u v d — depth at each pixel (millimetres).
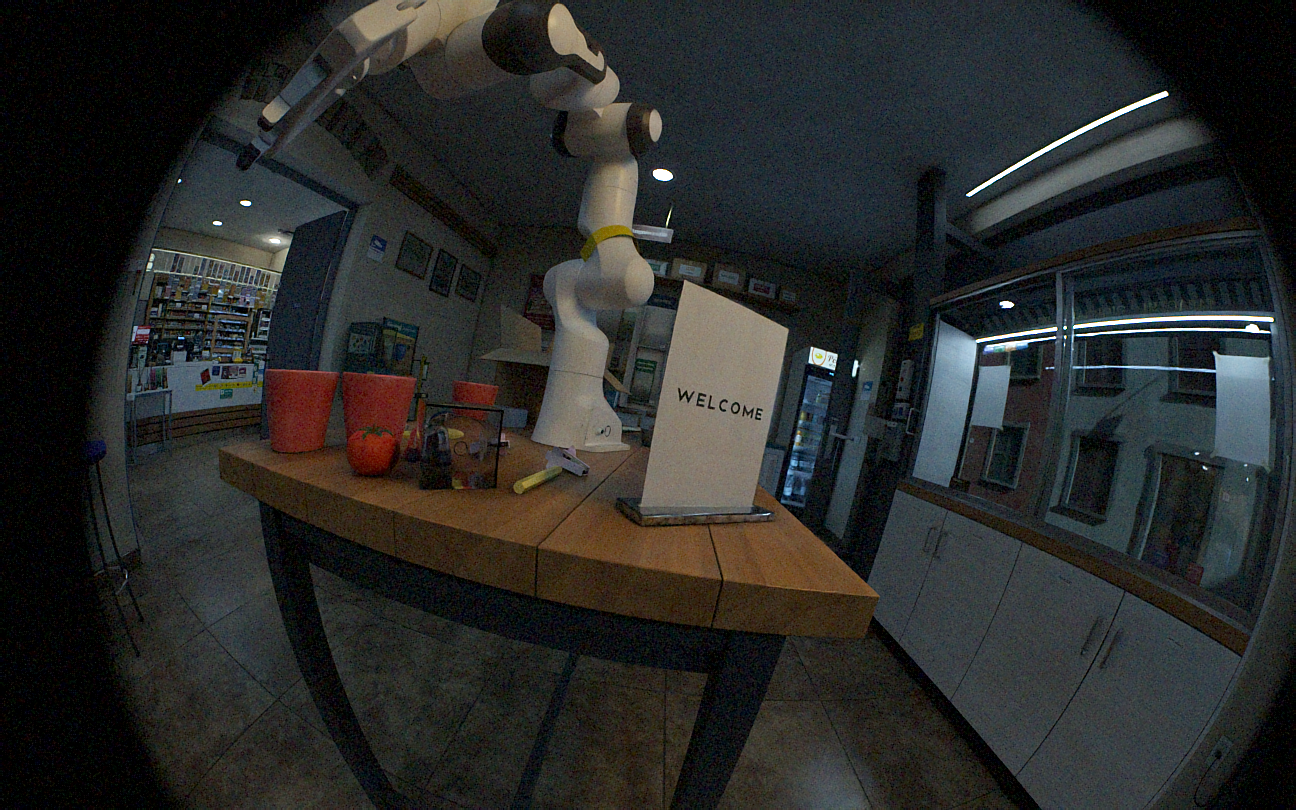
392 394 324
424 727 723
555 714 785
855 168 1855
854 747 1026
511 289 3699
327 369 1716
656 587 234
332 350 1694
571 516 293
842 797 808
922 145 1367
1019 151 983
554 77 255
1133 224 590
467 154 1901
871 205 2251
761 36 869
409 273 2277
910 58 737
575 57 188
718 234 3464
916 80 872
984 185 1431
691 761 345
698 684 1289
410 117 1183
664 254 3774
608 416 715
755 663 305
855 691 1353
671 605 237
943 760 929
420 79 128
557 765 786
